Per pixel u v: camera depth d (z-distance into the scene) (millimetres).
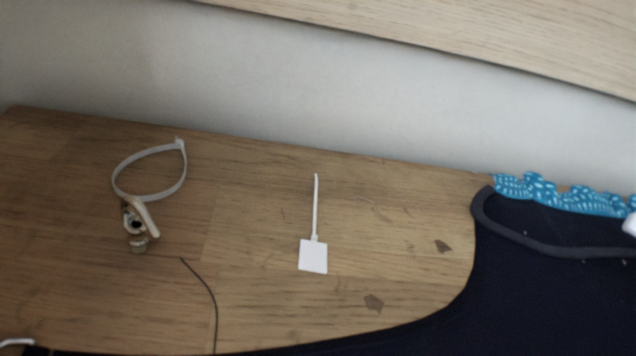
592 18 346
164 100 394
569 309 275
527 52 366
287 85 391
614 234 385
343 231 305
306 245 280
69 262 225
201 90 390
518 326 253
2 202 251
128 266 233
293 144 433
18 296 196
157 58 368
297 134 426
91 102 390
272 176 349
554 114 427
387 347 222
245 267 253
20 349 172
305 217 310
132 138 354
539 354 236
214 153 361
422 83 398
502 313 261
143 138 358
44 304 197
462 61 386
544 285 292
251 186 330
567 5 339
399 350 222
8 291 197
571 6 339
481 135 439
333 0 331
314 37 365
